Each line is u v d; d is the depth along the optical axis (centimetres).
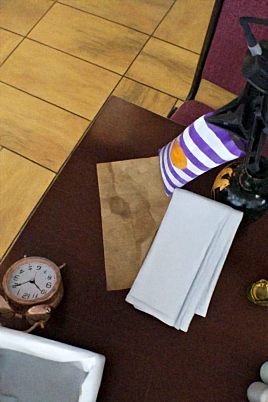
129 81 180.2
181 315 64.1
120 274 72.1
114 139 83.0
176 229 66.6
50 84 180.3
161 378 65.6
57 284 65.3
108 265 72.7
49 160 165.4
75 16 196.5
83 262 73.3
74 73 182.4
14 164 164.9
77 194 78.4
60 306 70.3
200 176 79.6
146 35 190.8
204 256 64.2
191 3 199.0
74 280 72.0
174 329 68.6
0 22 196.2
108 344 67.8
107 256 73.3
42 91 178.8
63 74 182.3
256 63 38.6
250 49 38.7
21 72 183.3
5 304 61.3
